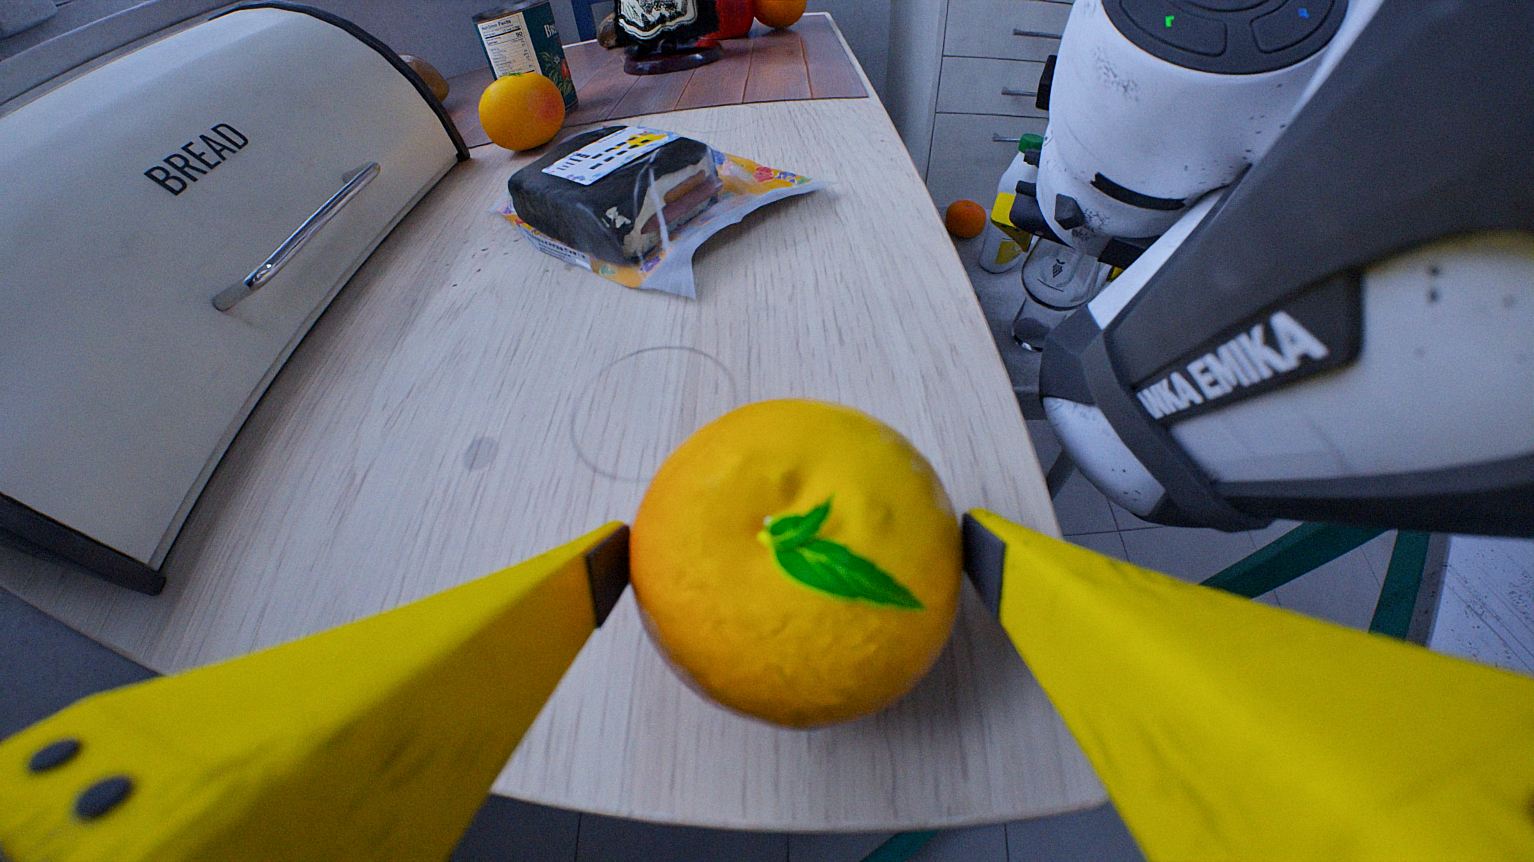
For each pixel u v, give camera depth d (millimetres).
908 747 95
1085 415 145
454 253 250
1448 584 125
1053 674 53
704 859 588
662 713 105
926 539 74
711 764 97
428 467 157
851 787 92
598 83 442
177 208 151
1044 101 266
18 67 150
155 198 142
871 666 67
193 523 150
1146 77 102
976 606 113
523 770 98
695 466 81
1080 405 146
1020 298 594
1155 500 135
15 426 88
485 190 301
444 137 324
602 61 516
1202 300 61
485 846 600
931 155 1161
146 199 138
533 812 636
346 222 241
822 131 298
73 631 212
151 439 135
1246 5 77
